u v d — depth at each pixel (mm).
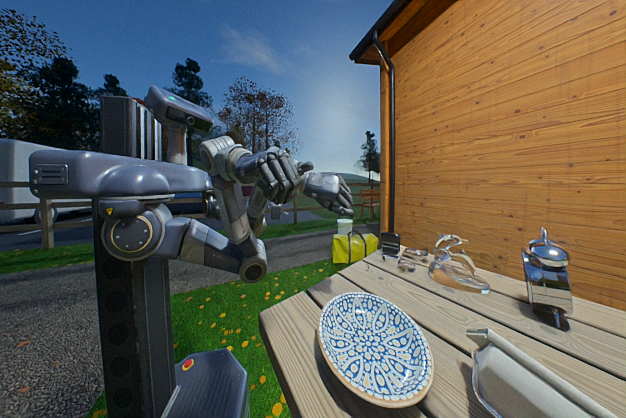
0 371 822
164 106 420
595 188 820
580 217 865
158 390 514
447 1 1482
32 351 943
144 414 455
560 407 133
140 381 449
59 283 1644
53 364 883
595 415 124
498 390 160
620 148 753
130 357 440
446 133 1537
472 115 1341
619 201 757
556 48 928
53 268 1939
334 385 215
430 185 1693
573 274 886
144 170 317
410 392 179
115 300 428
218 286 1748
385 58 1998
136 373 445
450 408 186
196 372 679
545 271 295
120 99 430
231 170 298
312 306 367
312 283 1852
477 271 493
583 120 851
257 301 1539
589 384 197
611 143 775
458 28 1411
